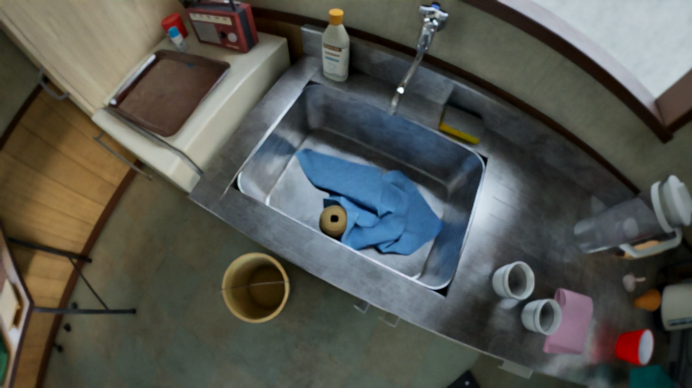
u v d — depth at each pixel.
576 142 0.463
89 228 1.169
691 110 0.178
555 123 0.468
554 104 0.437
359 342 1.096
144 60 0.623
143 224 1.291
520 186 0.519
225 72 0.546
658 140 0.286
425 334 1.104
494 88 0.500
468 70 0.507
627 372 0.320
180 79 0.569
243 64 0.585
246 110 0.636
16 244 0.669
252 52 0.604
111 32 0.492
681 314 0.267
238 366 1.038
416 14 0.451
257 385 1.007
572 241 0.467
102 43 0.484
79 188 1.023
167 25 0.575
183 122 0.492
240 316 0.899
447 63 0.518
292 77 0.629
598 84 0.325
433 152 0.629
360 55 0.587
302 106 0.649
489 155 0.548
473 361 1.041
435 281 0.498
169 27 0.584
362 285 0.445
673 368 0.359
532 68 0.406
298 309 1.152
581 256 0.453
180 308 1.129
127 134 0.517
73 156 0.923
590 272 0.437
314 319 1.136
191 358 1.037
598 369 0.343
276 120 0.576
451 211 0.625
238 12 0.490
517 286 0.412
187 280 1.185
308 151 0.727
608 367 0.339
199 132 0.511
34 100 0.597
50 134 0.745
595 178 0.468
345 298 1.174
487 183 0.521
